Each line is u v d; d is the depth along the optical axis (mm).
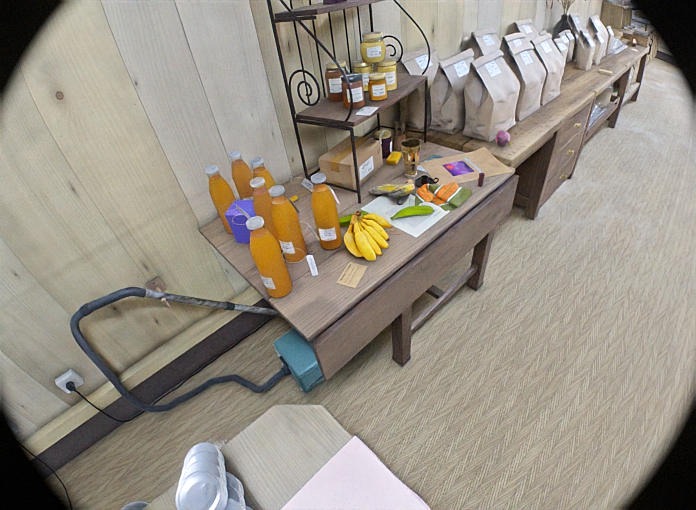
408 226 1254
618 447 1201
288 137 1547
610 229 2167
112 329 1352
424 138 1751
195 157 1294
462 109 1727
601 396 1377
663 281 1777
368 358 1697
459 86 1670
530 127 1760
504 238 2235
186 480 552
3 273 967
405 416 1458
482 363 1596
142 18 951
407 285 1172
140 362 1500
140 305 1401
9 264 974
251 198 1372
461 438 1354
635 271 1868
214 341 1753
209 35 1118
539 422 1348
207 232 1390
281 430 791
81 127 977
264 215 1122
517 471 1221
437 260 1254
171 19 1011
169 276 1442
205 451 678
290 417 814
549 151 1985
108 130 1038
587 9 3371
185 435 1491
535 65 1777
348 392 1575
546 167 2055
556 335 1646
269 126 1455
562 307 1766
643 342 1526
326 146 1726
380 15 1571
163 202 1283
